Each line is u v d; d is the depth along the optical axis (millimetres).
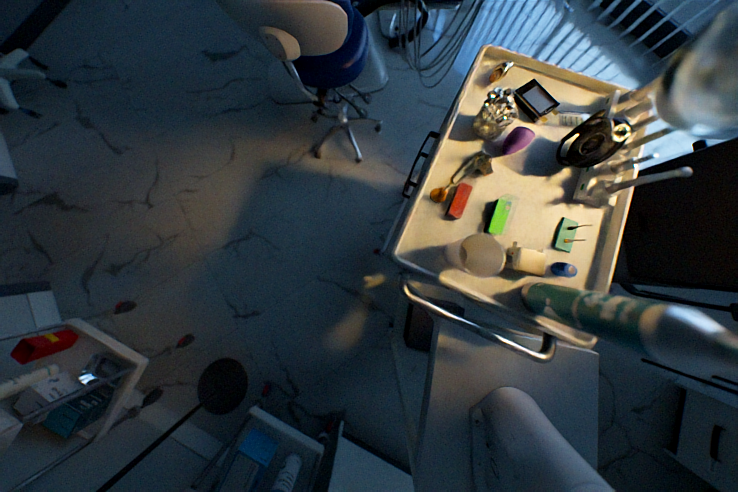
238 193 1273
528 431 290
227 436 1027
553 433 285
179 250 1215
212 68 1459
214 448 987
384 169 1276
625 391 1015
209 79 1442
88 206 1285
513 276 316
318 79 720
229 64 1462
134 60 1493
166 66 1474
